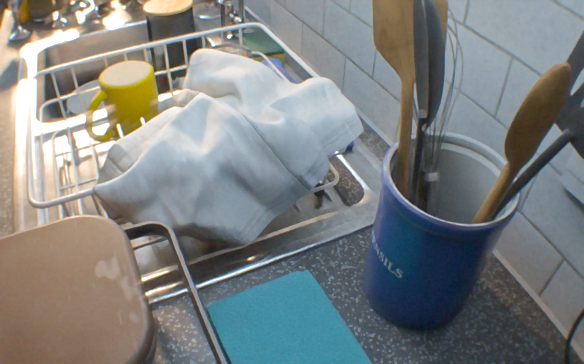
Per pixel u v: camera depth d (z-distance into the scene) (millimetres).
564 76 233
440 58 244
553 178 404
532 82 398
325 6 724
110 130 614
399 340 431
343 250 519
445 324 443
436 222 336
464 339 428
